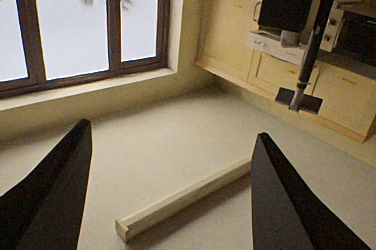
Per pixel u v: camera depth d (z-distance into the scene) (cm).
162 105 285.8
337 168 227.9
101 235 158.6
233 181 204.0
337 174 221.7
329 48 196.4
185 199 175.5
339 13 186.0
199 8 276.5
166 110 278.4
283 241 7.4
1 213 5.9
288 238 7.1
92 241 155.1
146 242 157.5
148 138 237.2
